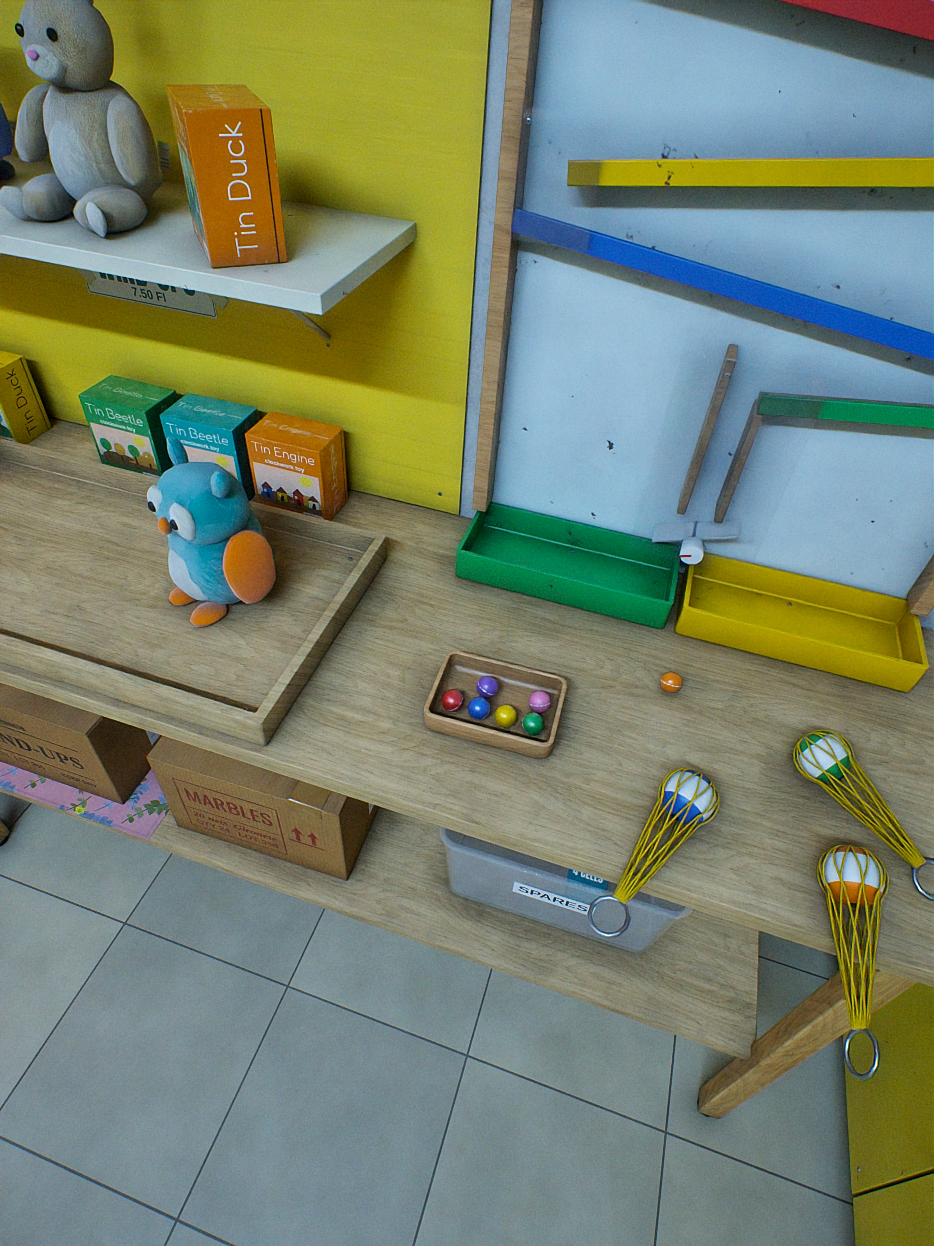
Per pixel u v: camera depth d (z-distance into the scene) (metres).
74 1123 1.084
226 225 0.629
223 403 0.992
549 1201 1.049
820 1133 1.128
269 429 0.949
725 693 0.821
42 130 0.691
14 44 0.789
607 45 0.624
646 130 0.656
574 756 0.747
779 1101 1.156
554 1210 1.042
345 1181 1.053
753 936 1.084
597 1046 1.198
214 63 0.739
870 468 0.797
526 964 1.037
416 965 1.275
